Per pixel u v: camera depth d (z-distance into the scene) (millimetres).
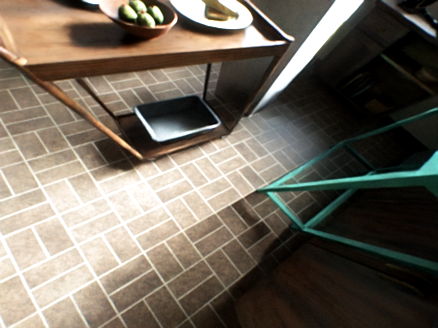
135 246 813
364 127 1598
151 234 848
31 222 764
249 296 702
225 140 1184
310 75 1761
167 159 1031
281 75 880
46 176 851
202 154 1098
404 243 596
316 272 655
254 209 1022
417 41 1213
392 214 773
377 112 1475
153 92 1218
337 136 1461
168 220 892
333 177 1262
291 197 1113
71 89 1083
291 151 1276
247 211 1007
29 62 244
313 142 1367
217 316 772
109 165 941
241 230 954
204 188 1007
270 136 1292
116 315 700
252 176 1113
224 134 1029
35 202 797
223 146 1160
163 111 987
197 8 429
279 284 684
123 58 292
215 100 1319
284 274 725
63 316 666
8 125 911
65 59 260
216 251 882
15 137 894
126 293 735
